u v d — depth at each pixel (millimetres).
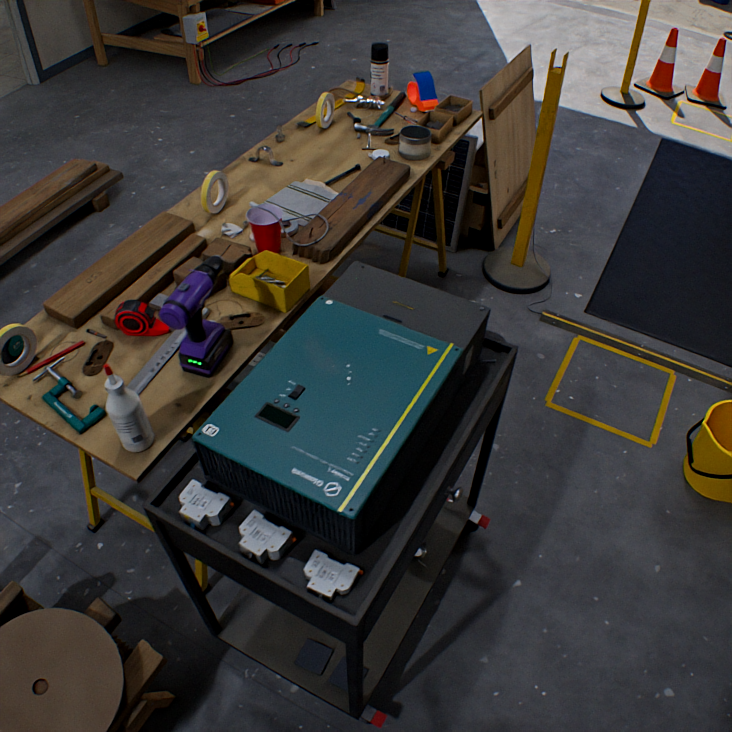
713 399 2355
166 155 3540
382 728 1624
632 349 2517
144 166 3466
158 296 1585
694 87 4222
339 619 1037
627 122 3836
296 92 4057
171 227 1741
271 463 1080
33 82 4294
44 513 2047
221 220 1823
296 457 1088
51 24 4178
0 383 1421
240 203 1879
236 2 4609
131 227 3083
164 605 1849
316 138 2135
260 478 1089
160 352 1473
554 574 1909
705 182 3383
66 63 4437
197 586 1448
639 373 2444
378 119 2182
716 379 2409
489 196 2742
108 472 2155
